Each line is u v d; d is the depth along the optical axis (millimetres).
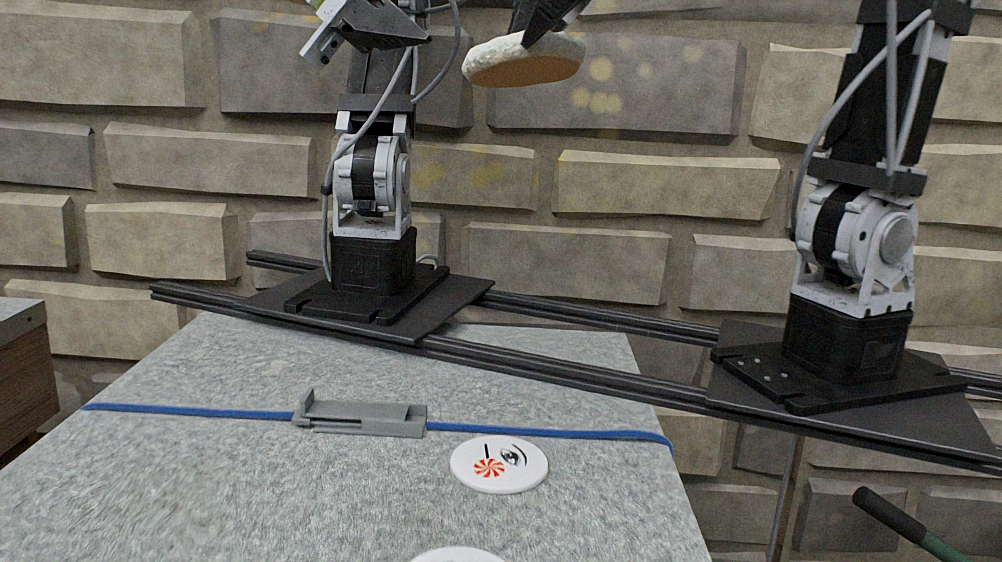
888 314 622
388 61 800
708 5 932
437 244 1033
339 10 486
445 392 652
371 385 658
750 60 961
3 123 1002
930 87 558
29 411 814
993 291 1018
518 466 525
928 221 991
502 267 1040
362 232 780
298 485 500
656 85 964
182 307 1088
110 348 1103
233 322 791
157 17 953
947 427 580
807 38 950
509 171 1005
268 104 973
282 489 494
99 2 958
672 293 1065
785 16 939
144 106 982
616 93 968
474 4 943
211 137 996
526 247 1029
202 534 444
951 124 955
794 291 663
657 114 974
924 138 574
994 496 1120
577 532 466
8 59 966
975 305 1028
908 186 570
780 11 934
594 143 1000
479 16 952
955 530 1143
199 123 1005
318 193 1031
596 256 1029
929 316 1034
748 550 1202
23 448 836
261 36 951
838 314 615
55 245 1045
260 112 978
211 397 618
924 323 1039
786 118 969
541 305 851
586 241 1022
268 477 507
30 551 420
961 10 550
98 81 972
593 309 841
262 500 481
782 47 952
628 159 998
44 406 840
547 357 692
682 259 1049
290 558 427
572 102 973
